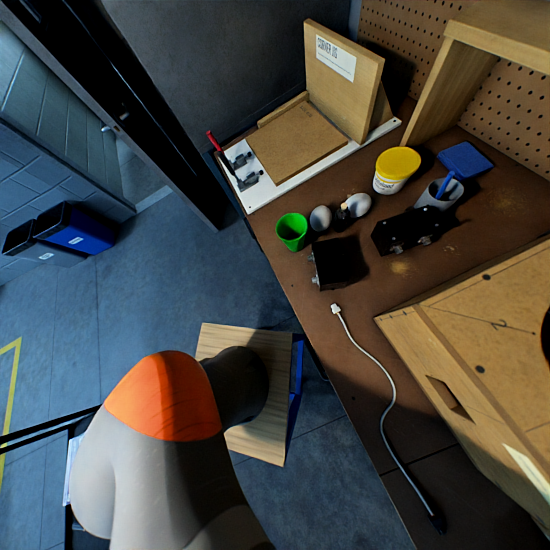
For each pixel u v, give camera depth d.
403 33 0.553
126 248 2.066
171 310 1.641
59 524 1.322
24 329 2.101
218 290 1.575
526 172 0.457
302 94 0.714
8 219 1.803
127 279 1.909
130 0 0.490
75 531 1.123
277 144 0.684
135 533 0.157
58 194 1.742
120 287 1.900
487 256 0.424
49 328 1.994
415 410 0.375
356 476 0.986
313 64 0.613
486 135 0.497
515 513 0.303
